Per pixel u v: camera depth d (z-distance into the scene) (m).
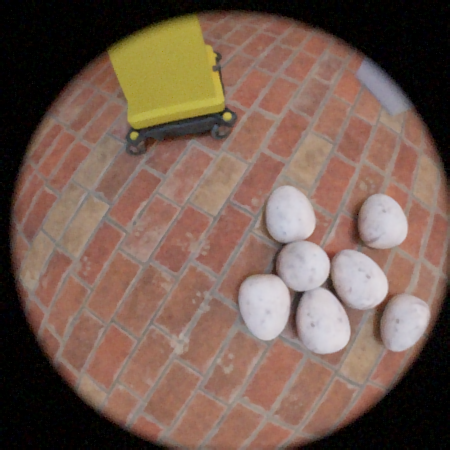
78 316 0.596
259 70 0.772
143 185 0.677
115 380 0.555
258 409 0.533
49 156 0.719
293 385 0.543
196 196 0.664
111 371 0.559
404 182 0.659
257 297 0.467
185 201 0.663
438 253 0.604
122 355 0.569
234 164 0.683
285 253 0.507
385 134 0.700
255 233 0.637
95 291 0.609
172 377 0.555
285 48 0.800
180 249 0.630
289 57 0.787
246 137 0.704
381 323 0.530
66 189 0.685
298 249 0.478
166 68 0.449
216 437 0.513
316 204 0.650
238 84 0.758
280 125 0.711
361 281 0.471
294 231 0.506
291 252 0.487
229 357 0.564
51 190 0.689
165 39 0.377
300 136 0.700
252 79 0.761
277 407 0.531
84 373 0.558
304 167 0.676
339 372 0.545
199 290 0.604
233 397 0.541
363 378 0.537
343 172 0.670
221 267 0.616
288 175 0.671
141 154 0.694
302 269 0.449
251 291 0.479
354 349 0.557
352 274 0.487
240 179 0.674
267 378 0.549
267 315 0.458
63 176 0.696
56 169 0.706
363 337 0.563
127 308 0.598
